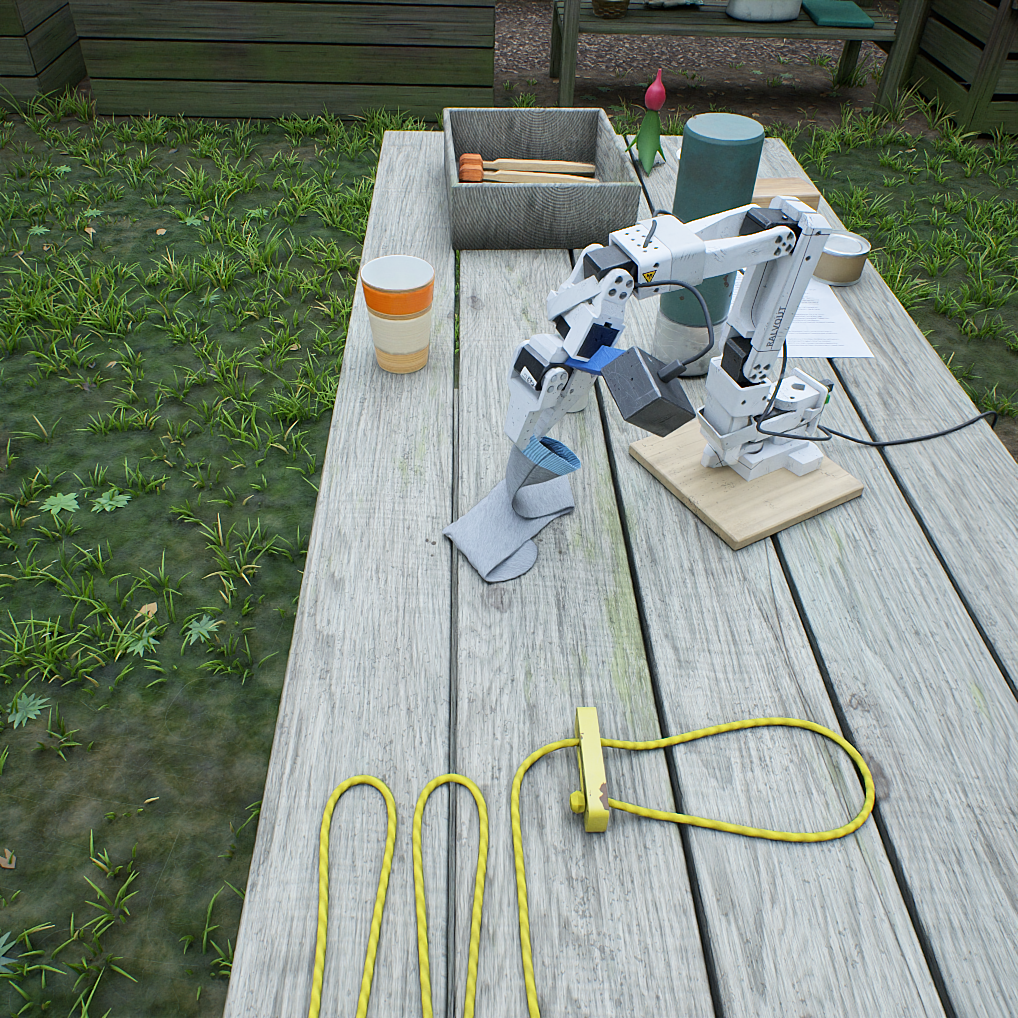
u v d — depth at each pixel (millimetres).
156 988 1196
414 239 1237
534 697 671
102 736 1482
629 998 516
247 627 1664
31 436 2033
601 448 900
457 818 598
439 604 737
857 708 674
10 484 1942
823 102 4071
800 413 835
